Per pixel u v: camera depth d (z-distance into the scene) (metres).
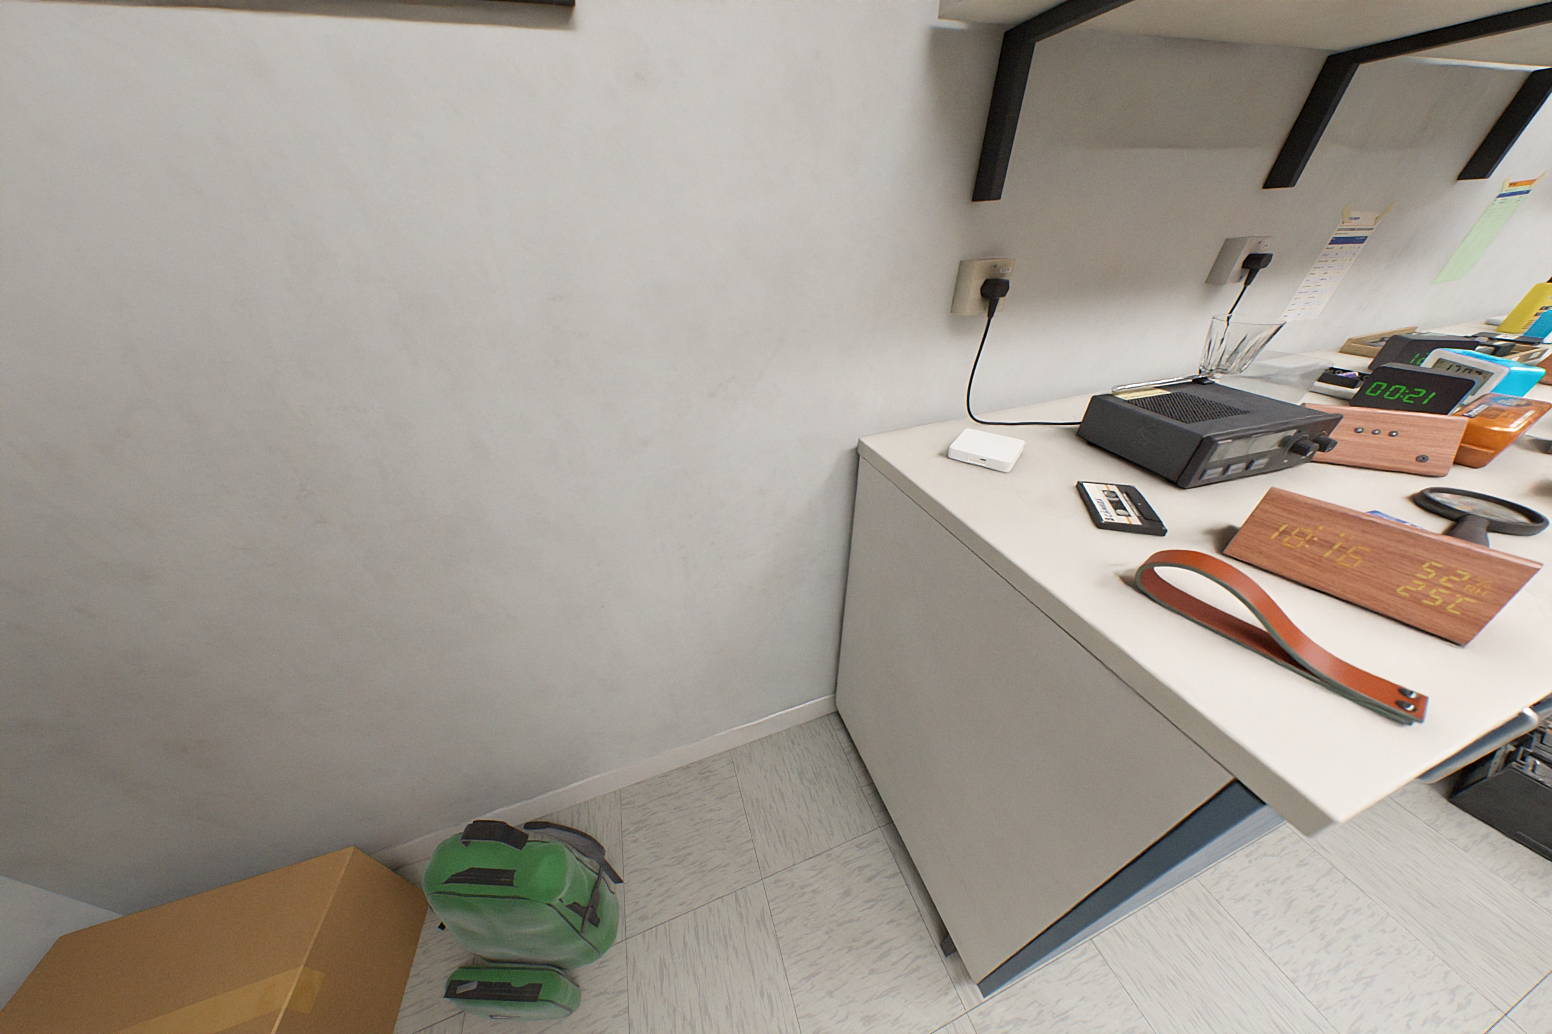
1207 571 0.363
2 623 0.505
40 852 0.678
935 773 0.718
